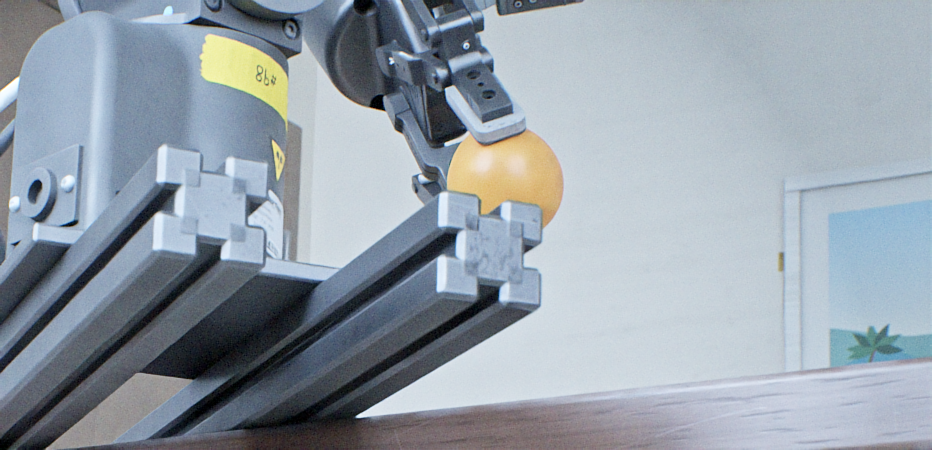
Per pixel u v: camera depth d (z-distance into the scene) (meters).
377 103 1.083
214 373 0.785
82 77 0.718
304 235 4.323
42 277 0.703
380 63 1.032
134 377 3.807
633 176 4.010
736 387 0.661
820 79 3.865
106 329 0.647
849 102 3.828
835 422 0.643
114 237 0.625
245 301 0.718
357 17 1.041
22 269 0.696
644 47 4.055
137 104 0.716
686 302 3.905
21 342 0.731
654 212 3.974
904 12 3.812
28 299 0.714
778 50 3.917
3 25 3.585
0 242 1.329
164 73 0.725
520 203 0.617
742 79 3.941
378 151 4.304
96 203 0.702
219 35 0.738
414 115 1.041
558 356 4.011
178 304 0.623
